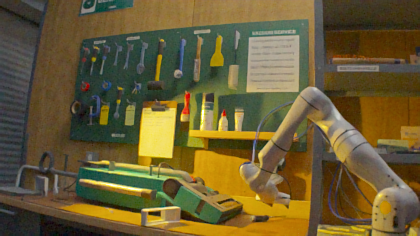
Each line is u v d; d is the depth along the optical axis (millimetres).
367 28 1669
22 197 1448
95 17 2315
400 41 1615
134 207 1570
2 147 3369
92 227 1359
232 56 1892
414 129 1457
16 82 3541
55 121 2298
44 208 1403
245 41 1880
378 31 1661
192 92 1941
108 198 1625
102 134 2112
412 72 1167
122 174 1617
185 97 1912
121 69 2136
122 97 2100
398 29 1613
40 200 1532
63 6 2458
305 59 1752
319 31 1304
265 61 1823
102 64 2143
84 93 2214
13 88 3504
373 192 1562
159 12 2129
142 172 1798
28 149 2360
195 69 1919
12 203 1482
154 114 1961
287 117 1065
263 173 1087
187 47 1997
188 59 1982
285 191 1708
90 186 1628
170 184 1490
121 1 2251
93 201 1736
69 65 2330
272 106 1776
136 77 2087
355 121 1642
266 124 1772
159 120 1944
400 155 1142
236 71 1871
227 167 1829
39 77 2426
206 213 1407
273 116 1766
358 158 854
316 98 1005
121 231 1253
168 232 1188
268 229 1328
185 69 1979
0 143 3355
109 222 1277
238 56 1880
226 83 1880
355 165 861
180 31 2030
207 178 1857
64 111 2281
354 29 1692
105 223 1282
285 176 1719
